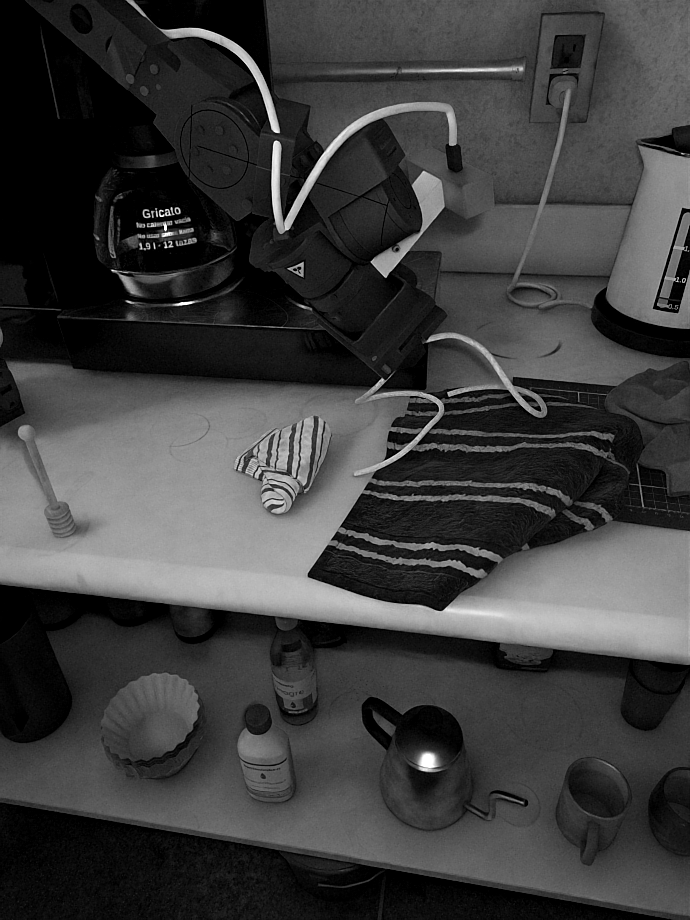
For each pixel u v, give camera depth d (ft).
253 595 1.754
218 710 3.568
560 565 1.759
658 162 2.387
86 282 2.702
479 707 3.525
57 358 2.689
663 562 1.754
